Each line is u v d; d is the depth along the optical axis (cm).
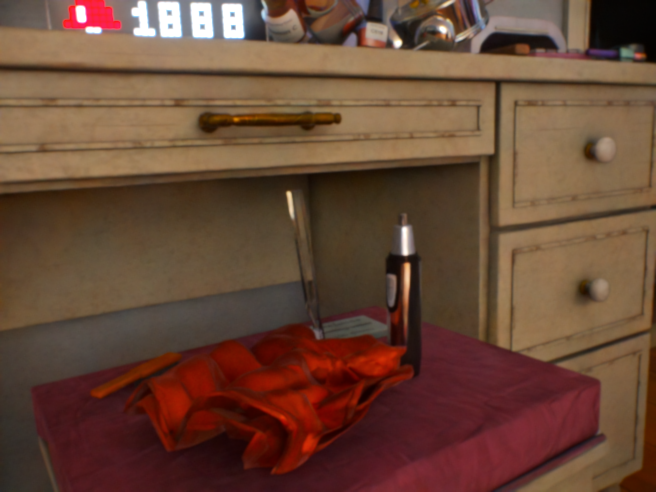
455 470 37.2
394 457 37.0
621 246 80.0
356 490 33.8
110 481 35.6
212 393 34.5
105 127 44.6
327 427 38.4
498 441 39.8
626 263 81.1
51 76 42.3
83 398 48.1
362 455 37.4
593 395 46.8
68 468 37.3
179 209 94.7
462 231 71.4
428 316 79.5
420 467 36.2
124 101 44.8
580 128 72.3
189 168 48.3
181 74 47.0
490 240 69.0
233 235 100.0
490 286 70.0
